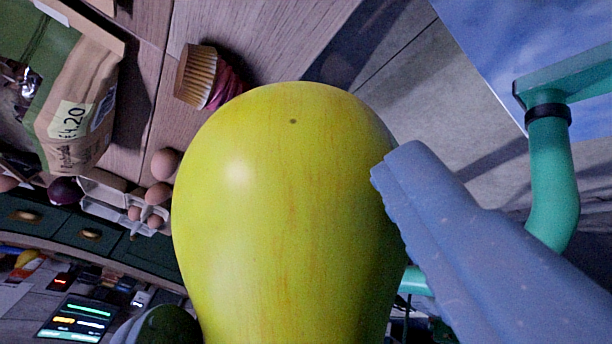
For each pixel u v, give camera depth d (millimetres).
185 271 73
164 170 558
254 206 64
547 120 320
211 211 68
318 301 61
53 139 425
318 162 66
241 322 62
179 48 364
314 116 73
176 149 575
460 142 1510
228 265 65
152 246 1996
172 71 400
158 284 1941
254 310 61
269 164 66
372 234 66
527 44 400
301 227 63
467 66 1187
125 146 628
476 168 1627
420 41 1158
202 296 69
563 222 269
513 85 361
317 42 303
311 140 69
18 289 2156
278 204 64
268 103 76
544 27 383
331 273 62
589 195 1578
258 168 66
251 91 86
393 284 72
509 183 1651
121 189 766
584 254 2002
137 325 71
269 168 66
